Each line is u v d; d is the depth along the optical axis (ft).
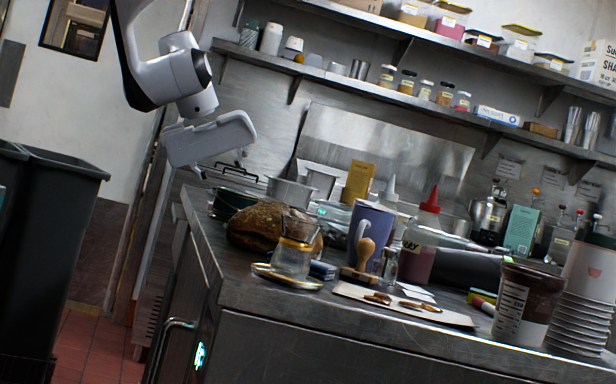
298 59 15.454
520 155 16.634
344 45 15.983
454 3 15.370
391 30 16.006
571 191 16.854
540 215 14.801
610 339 14.740
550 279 4.259
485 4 16.373
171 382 5.156
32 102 15.480
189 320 4.690
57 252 9.781
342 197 14.771
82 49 99.905
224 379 3.948
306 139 15.752
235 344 3.947
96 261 15.841
